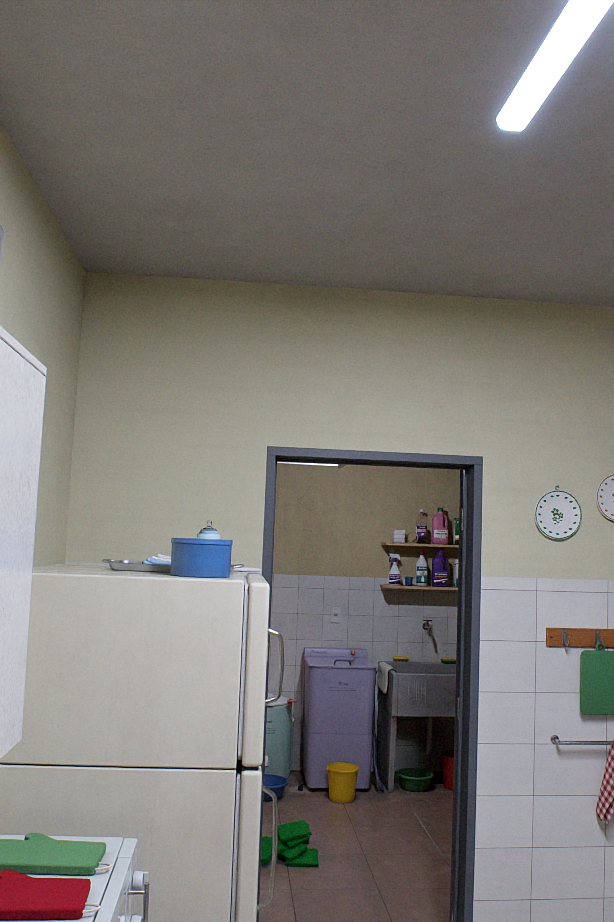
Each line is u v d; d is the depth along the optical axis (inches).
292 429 122.43
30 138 80.61
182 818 74.30
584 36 58.58
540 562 123.83
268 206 95.68
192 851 74.07
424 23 60.42
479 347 126.50
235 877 74.63
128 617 75.75
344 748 218.30
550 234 100.63
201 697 75.61
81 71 68.43
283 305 124.30
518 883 118.40
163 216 99.77
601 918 118.97
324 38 62.81
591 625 123.47
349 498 247.31
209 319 123.01
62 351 109.40
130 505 119.05
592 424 126.91
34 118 76.60
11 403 44.68
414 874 163.91
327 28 61.53
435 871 165.76
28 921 53.57
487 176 85.54
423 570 241.34
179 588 76.46
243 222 100.84
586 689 120.54
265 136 78.87
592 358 128.05
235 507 120.43
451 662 241.75
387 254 110.16
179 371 121.77
